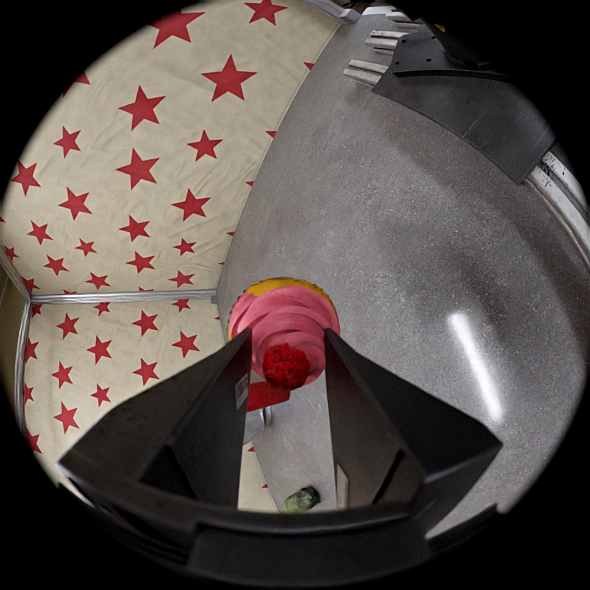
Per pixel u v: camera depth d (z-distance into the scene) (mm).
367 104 214
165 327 743
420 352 191
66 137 202
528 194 91
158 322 739
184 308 827
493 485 91
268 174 466
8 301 700
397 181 202
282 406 439
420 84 119
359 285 260
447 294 167
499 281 125
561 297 76
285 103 370
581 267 58
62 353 461
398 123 184
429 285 183
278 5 150
